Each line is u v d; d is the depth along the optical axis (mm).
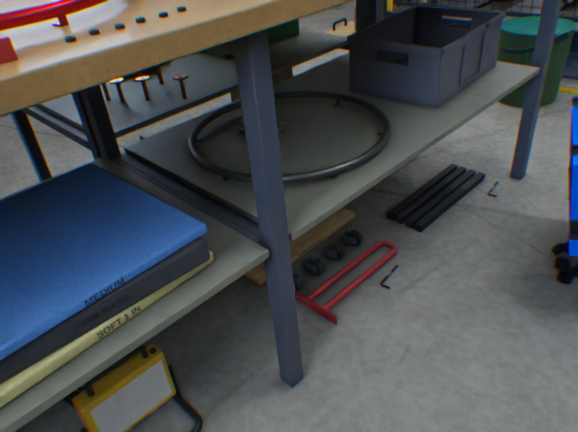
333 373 1209
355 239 1584
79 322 753
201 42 632
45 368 731
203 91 1699
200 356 1286
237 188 1145
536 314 1311
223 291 1482
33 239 880
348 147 1268
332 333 1313
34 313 723
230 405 1159
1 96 493
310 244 1606
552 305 1333
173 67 1950
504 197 1767
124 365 1027
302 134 1354
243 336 1330
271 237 939
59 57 535
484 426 1067
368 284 1456
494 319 1308
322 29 3851
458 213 1710
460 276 1452
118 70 568
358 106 1481
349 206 1801
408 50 1380
